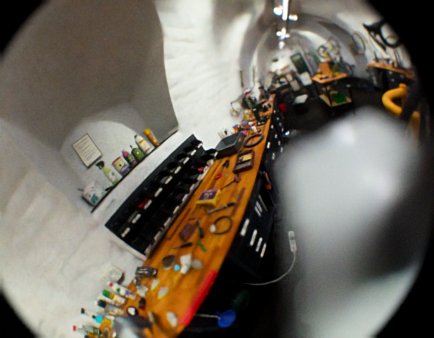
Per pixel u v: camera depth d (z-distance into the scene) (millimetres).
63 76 480
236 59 2409
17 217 203
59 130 743
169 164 1291
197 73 1465
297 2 870
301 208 85
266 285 918
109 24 419
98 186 864
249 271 877
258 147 1394
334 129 1805
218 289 1144
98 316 374
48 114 521
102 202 833
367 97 1409
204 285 546
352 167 70
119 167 1005
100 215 796
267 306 725
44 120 493
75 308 350
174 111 1327
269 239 1331
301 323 342
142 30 650
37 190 366
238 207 899
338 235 50
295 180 109
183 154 1314
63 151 871
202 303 1061
